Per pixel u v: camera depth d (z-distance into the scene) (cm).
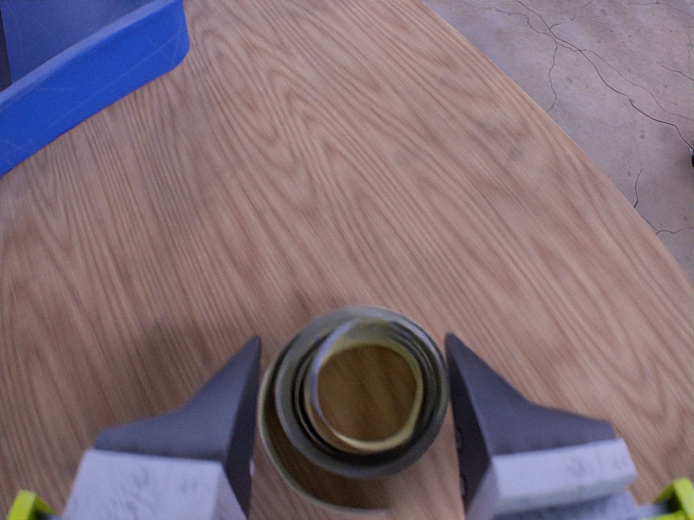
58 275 18.9
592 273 17.9
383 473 15.2
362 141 20.9
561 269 18.1
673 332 16.7
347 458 14.4
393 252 18.7
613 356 16.5
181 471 10.1
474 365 14.2
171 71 23.4
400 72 22.5
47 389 16.9
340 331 14.9
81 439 16.1
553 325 17.2
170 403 16.6
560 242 18.5
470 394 12.8
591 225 18.8
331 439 16.0
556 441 10.8
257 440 16.0
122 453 10.6
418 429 15.9
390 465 14.2
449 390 15.1
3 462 15.6
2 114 18.0
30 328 18.0
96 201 20.3
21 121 19.1
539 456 10.3
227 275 18.6
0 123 18.3
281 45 23.7
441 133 20.9
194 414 12.1
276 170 20.5
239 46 23.8
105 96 21.6
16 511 9.5
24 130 19.7
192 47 24.1
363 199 19.7
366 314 16.3
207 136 21.4
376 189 19.9
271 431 16.1
